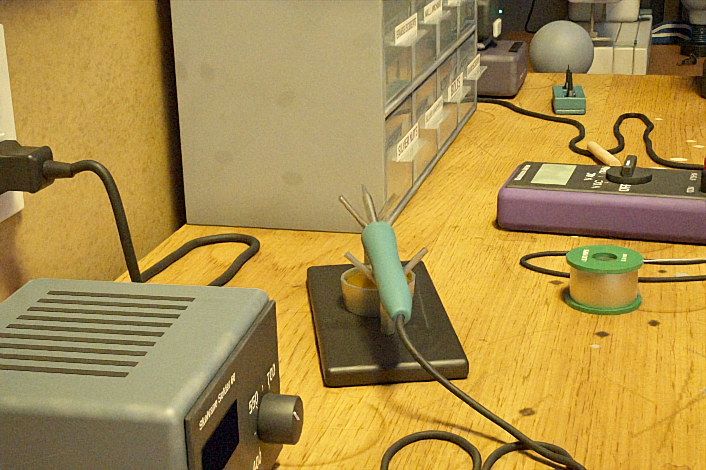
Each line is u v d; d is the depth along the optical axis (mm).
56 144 784
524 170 934
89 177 832
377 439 599
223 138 912
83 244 829
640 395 637
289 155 903
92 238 841
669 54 2424
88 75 822
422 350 671
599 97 1347
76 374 467
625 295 745
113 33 856
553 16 4026
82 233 826
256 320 527
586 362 679
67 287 559
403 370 656
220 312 524
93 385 457
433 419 618
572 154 1114
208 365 475
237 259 843
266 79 888
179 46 898
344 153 891
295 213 916
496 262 840
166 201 963
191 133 917
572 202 879
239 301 536
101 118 845
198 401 453
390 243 694
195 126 915
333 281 779
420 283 771
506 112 1288
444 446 590
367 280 725
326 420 620
